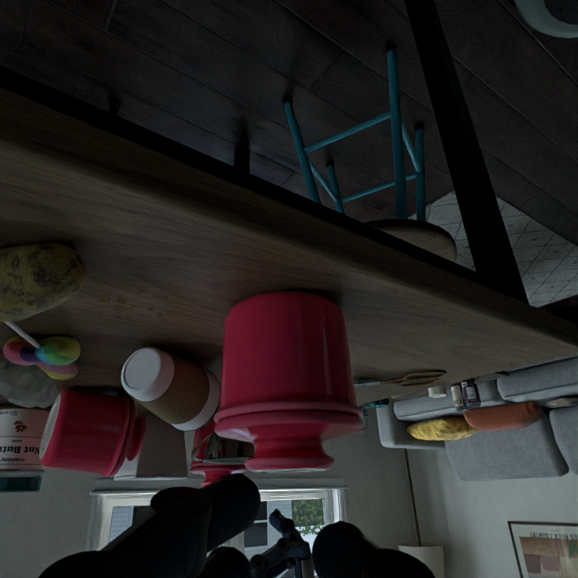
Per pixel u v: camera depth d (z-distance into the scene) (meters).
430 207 1.480
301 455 0.254
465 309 0.332
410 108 1.100
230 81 1.015
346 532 0.123
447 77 0.610
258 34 0.913
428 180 1.359
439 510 3.491
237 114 1.104
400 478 3.761
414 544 3.432
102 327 0.347
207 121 1.122
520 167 1.314
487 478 2.971
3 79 0.218
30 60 0.954
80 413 0.499
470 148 0.551
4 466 0.567
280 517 0.518
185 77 1.003
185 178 0.210
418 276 0.300
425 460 3.700
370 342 0.400
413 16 0.703
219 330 0.360
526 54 0.971
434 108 0.616
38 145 0.172
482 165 0.552
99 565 0.082
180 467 0.697
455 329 0.373
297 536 0.495
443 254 0.861
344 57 0.966
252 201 0.231
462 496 3.360
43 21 0.877
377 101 1.078
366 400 0.657
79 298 0.296
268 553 0.474
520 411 2.471
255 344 0.270
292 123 1.032
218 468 0.698
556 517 2.812
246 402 0.254
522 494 3.011
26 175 0.182
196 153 0.276
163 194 0.200
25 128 0.171
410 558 0.114
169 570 0.091
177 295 0.295
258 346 0.268
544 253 1.793
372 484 3.553
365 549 0.116
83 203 0.201
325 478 3.290
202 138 1.175
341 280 0.281
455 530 3.344
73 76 0.993
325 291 0.295
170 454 0.696
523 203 1.482
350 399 0.269
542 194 1.438
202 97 1.054
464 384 1.917
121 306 0.309
